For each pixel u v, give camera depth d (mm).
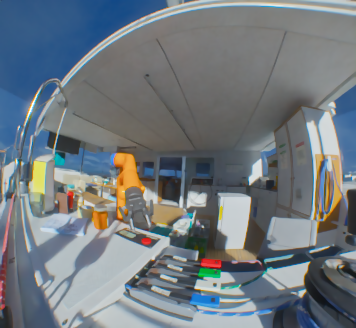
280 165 1385
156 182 4558
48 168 370
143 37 530
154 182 4539
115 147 4015
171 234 1281
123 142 3579
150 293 138
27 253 106
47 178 361
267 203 1727
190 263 253
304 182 791
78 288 95
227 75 909
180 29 473
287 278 130
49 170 377
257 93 1049
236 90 1097
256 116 1541
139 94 1311
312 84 534
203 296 124
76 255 192
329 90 447
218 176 3873
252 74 805
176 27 458
